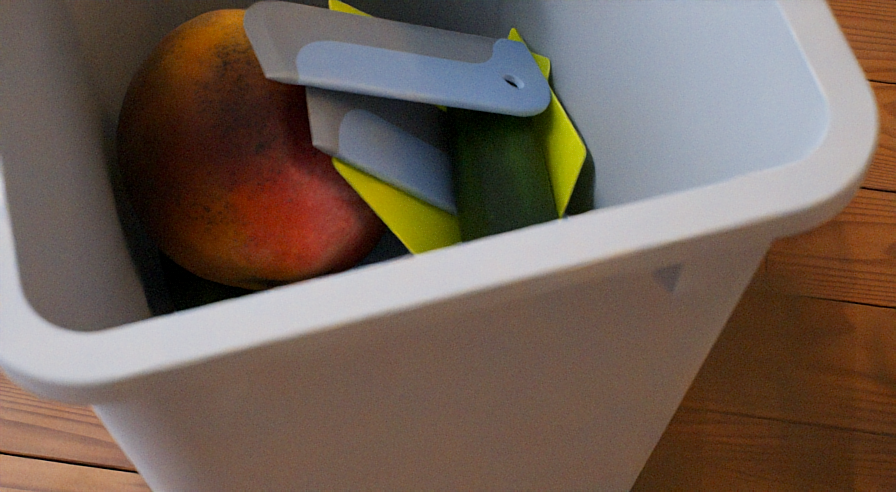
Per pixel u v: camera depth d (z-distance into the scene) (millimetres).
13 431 851
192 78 678
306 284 412
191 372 406
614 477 647
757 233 430
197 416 467
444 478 585
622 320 494
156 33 800
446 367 488
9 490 834
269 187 659
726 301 508
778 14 462
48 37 627
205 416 468
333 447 522
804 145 463
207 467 506
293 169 660
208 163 664
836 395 863
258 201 661
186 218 673
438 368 487
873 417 856
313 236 669
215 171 663
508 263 416
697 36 532
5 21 517
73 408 858
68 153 591
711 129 539
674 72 563
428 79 672
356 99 671
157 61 699
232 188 661
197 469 506
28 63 546
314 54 645
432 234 702
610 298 476
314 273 688
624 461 631
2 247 418
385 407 503
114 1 767
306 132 665
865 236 915
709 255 434
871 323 886
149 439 477
